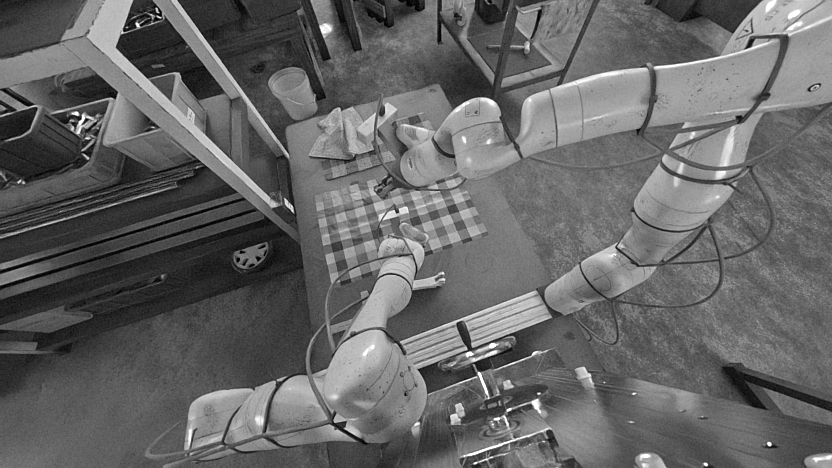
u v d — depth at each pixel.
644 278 0.533
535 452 0.288
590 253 1.547
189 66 1.826
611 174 1.777
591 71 2.248
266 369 1.404
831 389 1.186
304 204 1.100
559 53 2.388
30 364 1.513
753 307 1.356
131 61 1.713
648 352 1.303
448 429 0.472
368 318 0.344
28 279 1.120
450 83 2.321
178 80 0.907
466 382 0.696
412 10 2.918
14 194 0.814
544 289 0.836
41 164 0.820
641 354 1.302
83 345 1.538
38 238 0.829
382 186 0.602
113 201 0.842
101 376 1.453
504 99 2.179
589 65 2.284
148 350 1.496
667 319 1.362
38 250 0.855
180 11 0.824
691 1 2.323
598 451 0.231
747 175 1.694
